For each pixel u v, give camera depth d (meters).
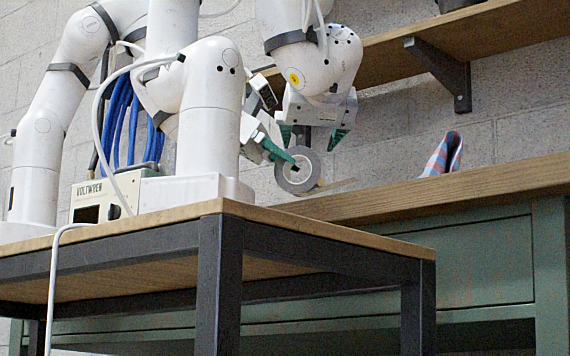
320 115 1.404
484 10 1.611
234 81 1.169
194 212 0.889
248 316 1.402
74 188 2.020
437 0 1.760
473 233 1.164
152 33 1.280
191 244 0.884
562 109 1.698
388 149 1.962
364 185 1.986
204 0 2.506
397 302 1.221
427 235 1.212
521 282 1.103
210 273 0.853
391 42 1.760
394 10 2.033
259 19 1.290
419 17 1.980
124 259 0.960
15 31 3.222
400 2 2.026
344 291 1.153
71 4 2.991
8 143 1.564
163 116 1.538
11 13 3.279
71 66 1.593
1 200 3.028
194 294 1.357
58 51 1.627
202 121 1.141
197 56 1.168
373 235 1.019
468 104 1.827
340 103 1.394
